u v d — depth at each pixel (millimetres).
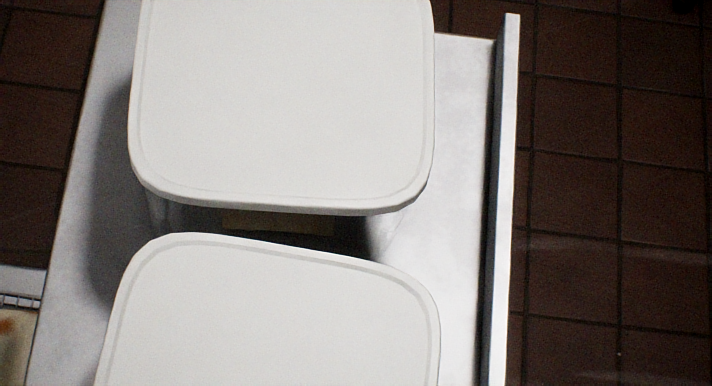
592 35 2700
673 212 2531
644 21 2727
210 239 795
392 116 847
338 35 871
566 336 2398
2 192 2428
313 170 824
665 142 2599
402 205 822
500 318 865
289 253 796
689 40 2715
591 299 2435
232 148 826
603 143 2586
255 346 770
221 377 759
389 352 775
